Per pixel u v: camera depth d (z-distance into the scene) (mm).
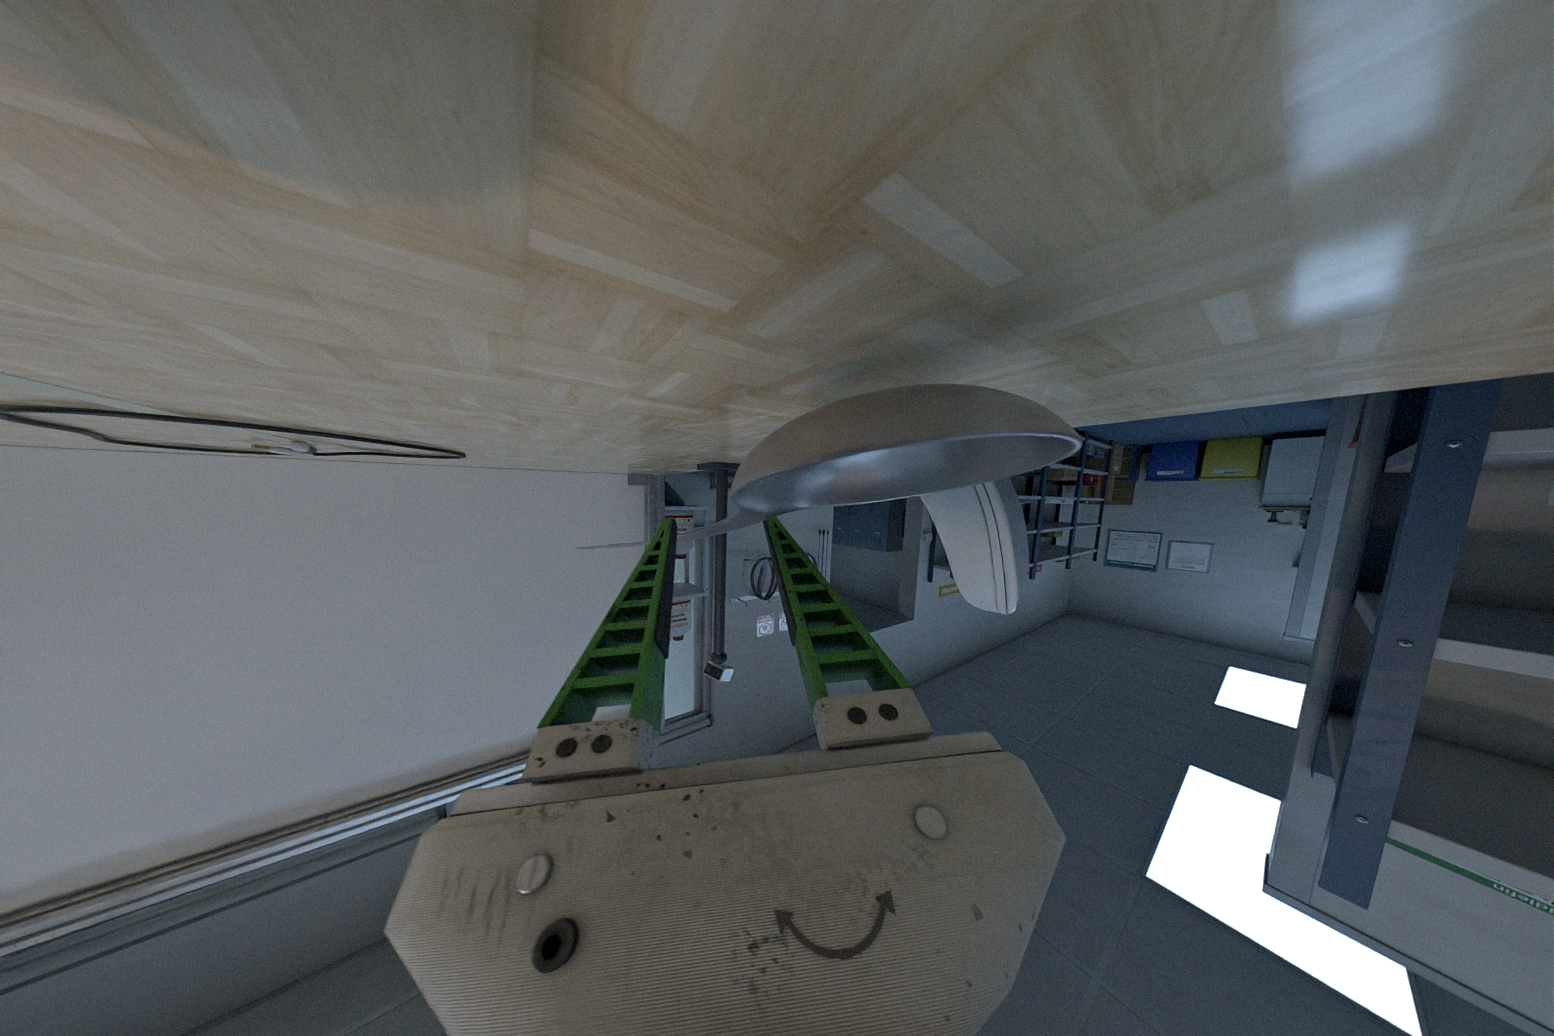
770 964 54
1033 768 2176
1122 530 4716
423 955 58
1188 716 2733
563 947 55
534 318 103
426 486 690
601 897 61
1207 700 2960
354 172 56
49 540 489
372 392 183
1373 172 54
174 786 568
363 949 1263
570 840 67
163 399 205
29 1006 917
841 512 5240
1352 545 687
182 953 1044
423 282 86
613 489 875
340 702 659
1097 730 2548
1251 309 92
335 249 75
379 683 685
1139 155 52
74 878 528
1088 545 4999
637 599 137
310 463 607
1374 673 470
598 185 58
